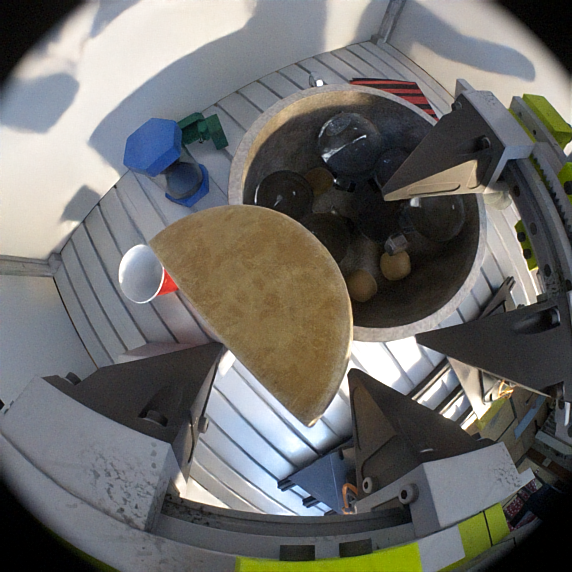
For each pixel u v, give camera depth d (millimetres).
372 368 393
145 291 324
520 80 205
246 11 212
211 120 342
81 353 365
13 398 153
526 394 1170
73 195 317
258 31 270
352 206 382
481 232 219
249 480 395
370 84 399
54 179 250
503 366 58
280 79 405
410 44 369
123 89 227
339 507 348
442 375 374
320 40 360
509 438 1159
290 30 298
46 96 127
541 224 62
